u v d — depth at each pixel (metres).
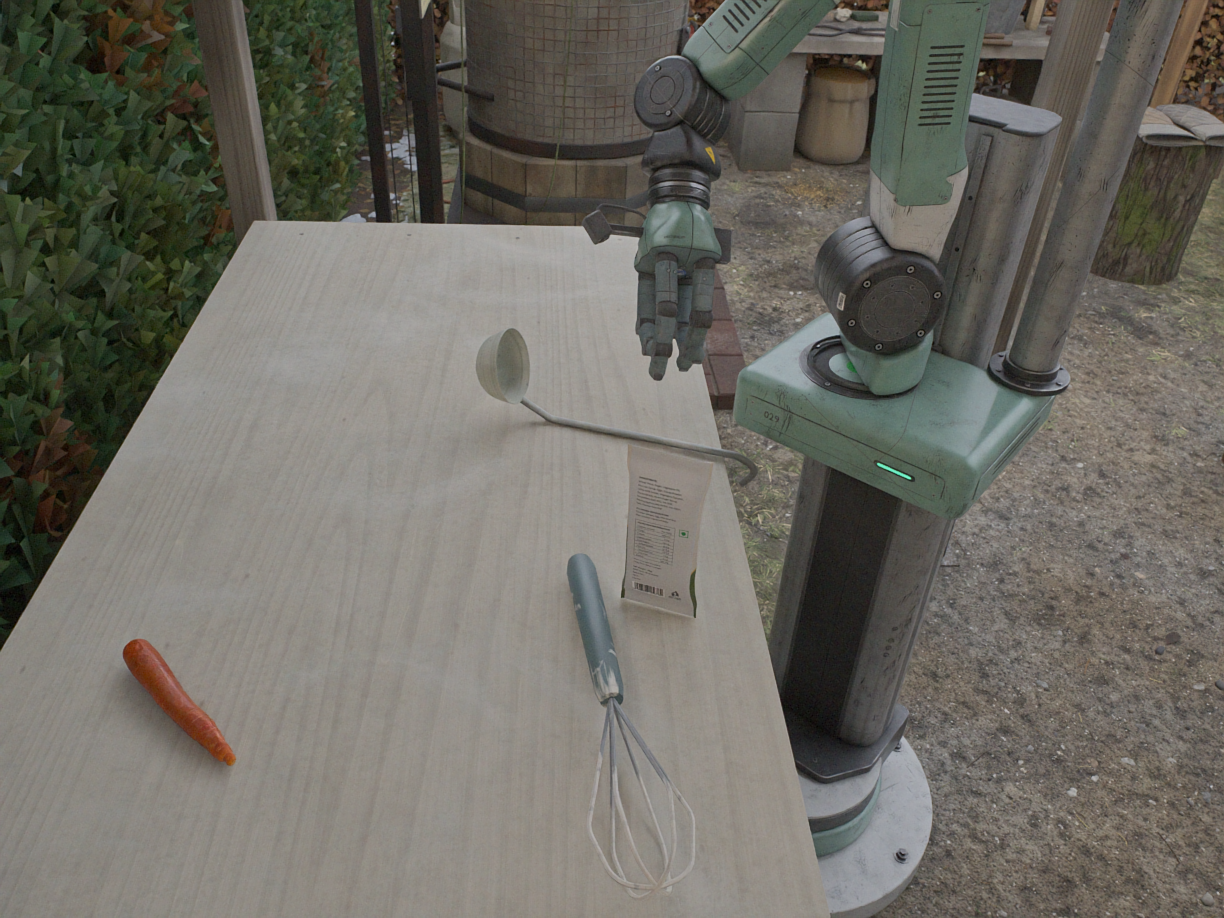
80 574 0.997
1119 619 2.091
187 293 1.890
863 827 1.598
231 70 1.563
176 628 0.944
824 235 3.622
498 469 1.162
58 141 1.379
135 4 1.651
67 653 0.914
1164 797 1.742
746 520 2.306
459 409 1.259
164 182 1.824
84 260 1.470
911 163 0.980
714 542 1.072
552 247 1.653
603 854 0.773
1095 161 0.998
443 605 0.981
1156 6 0.911
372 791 0.810
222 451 1.170
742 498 2.372
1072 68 1.615
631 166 2.501
